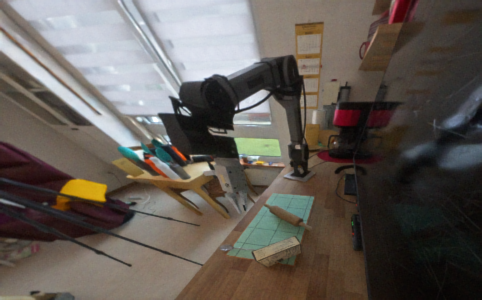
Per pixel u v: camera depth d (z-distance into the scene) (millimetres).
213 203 1432
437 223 125
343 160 854
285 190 596
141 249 1398
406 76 261
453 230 109
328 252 360
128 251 1381
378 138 354
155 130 1768
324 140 1068
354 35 831
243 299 279
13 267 1262
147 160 1024
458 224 106
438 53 176
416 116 197
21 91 1247
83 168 1889
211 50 1021
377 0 639
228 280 308
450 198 117
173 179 1149
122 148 992
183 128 206
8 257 1330
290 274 317
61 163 1727
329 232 412
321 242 384
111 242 1469
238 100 253
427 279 123
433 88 172
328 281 304
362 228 329
